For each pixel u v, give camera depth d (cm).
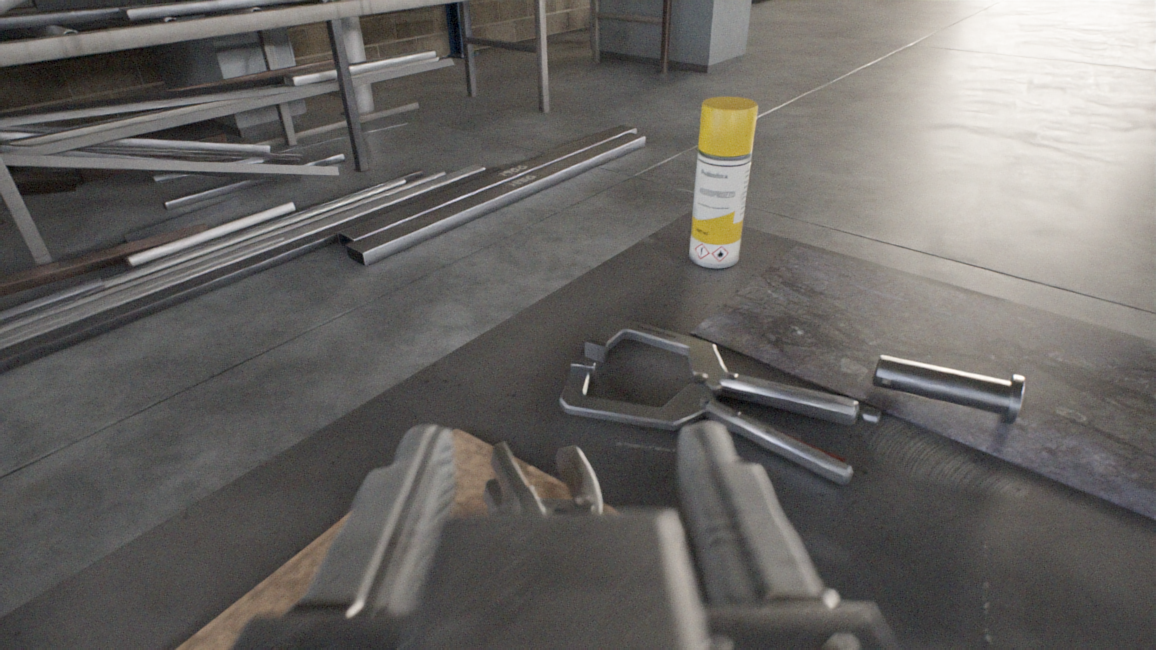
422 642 6.7
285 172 300.6
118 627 44.1
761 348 70.1
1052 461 55.6
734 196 80.5
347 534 13.3
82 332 209.7
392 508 14.1
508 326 74.8
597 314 76.7
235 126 391.4
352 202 304.1
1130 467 54.9
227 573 47.6
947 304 77.2
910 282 81.7
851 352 69.3
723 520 13.7
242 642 9.5
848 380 65.3
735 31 536.5
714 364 65.2
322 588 11.8
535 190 312.4
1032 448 56.9
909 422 60.3
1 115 269.9
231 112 288.9
